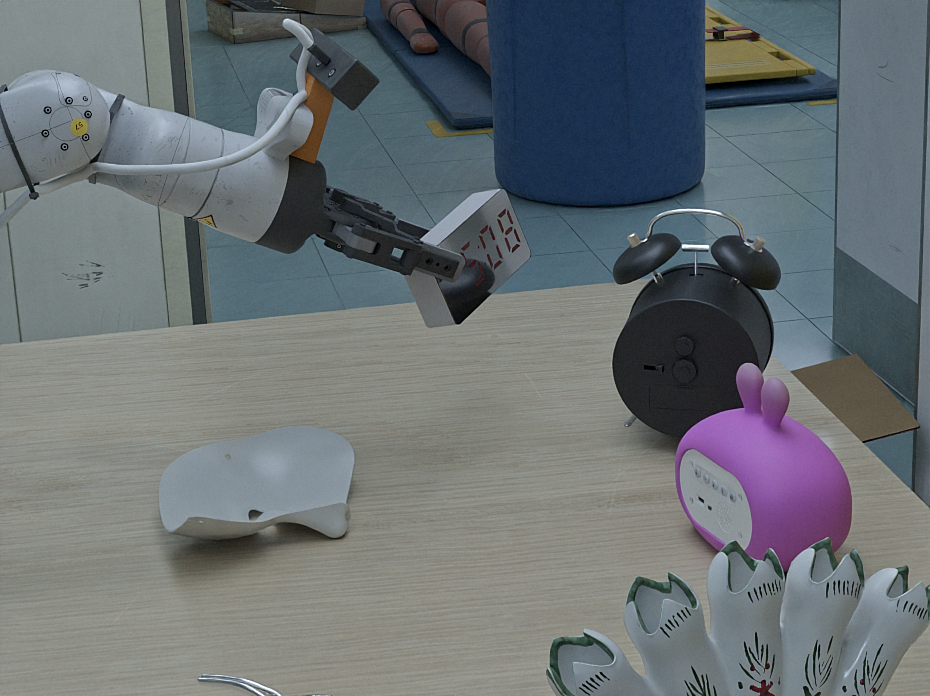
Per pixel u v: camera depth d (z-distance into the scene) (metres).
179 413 1.781
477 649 1.362
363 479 1.632
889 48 3.670
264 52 6.955
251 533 1.507
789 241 4.735
